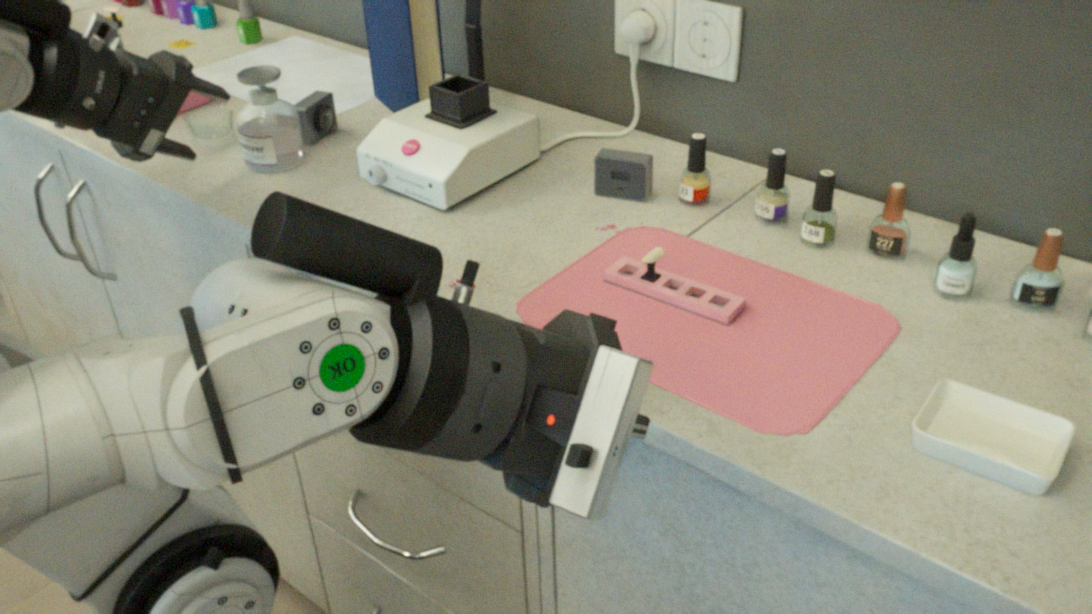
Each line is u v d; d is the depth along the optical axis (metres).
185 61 1.034
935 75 0.982
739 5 1.085
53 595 1.612
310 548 1.392
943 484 0.716
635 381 0.525
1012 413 0.758
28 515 0.421
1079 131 0.920
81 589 0.786
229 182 1.149
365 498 1.205
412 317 0.517
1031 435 0.750
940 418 0.769
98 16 1.038
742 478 0.741
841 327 0.875
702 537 0.822
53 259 1.532
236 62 1.475
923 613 0.702
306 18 1.592
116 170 1.209
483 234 1.033
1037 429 0.751
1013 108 0.948
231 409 0.431
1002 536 0.674
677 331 0.877
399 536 1.191
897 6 0.975
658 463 0.816
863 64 1.024
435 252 0.534
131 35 1.591
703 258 0.978
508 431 0.549
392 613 1.309
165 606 0.800
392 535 1.203
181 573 0.815
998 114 0.960
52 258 1.533
